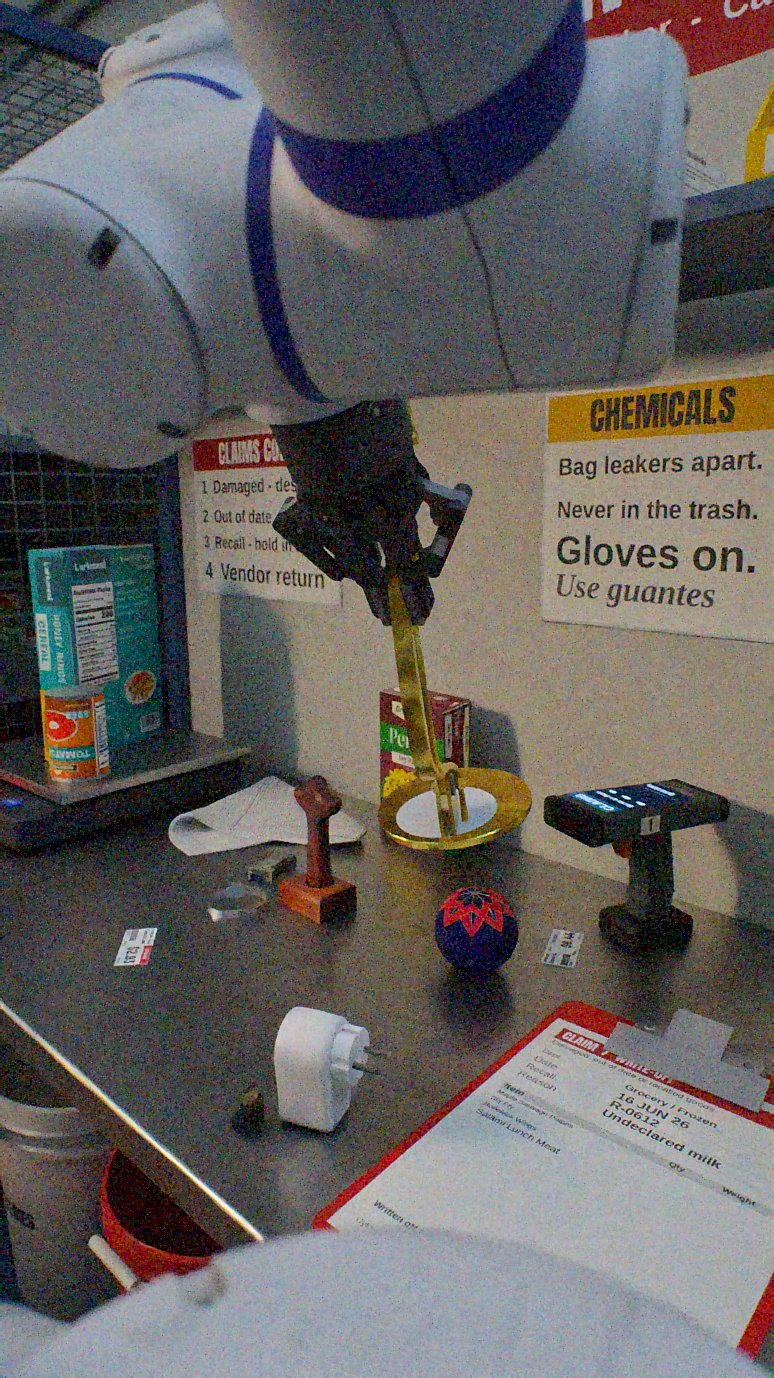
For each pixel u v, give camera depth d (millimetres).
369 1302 148
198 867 1048
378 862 1058
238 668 1445
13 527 2565
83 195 270
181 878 1017
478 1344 141
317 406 453
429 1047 698
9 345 302
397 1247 159
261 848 1104
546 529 994
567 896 963
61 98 2053
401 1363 138
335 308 278
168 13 1741
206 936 880
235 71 351
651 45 243
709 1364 137
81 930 894
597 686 982
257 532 1352
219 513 1412
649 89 236
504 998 766
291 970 814
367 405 472
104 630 1239
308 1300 149
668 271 251
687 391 859
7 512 2578
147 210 279
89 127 304
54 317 289
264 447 1311
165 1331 143
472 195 231
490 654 1080
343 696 1277
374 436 483
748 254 671
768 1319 460
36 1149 1217
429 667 1153
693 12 807
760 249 658
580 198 243
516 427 1006
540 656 1029
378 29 188
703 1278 484
